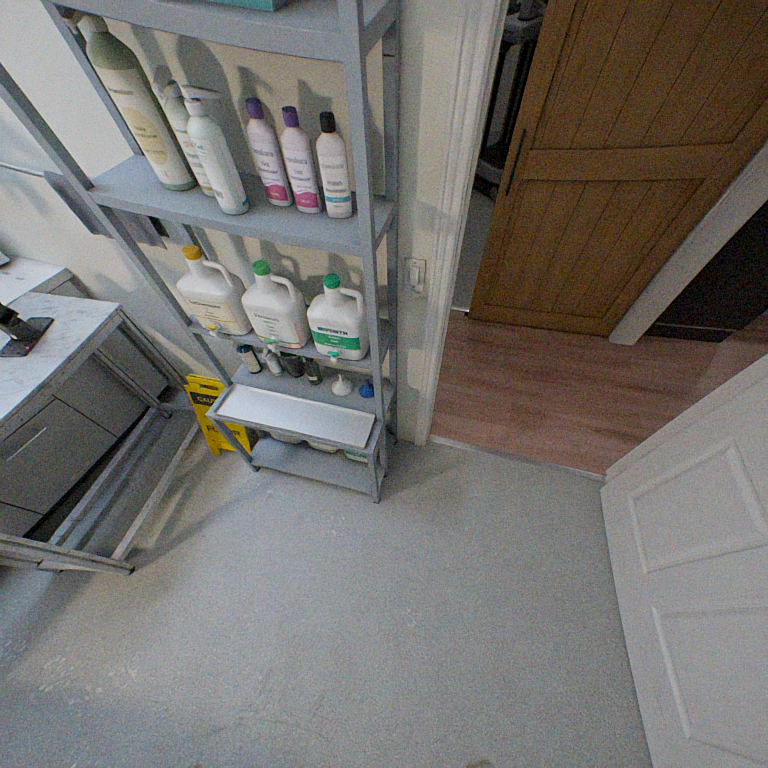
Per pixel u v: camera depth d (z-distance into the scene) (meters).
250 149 1.038
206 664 1.587
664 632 1.409
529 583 1.715
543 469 2.040
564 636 1.609
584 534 1.840
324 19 0.633
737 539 1.173
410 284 1.217
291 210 0.956
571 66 1.670
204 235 1.322
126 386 2.066
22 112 0.874
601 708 1.497
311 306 1.128
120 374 1.933
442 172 0.920
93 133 1.161
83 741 1.504
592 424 2.209
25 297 1.557
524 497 1.946
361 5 0.585
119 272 1.630
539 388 2.379
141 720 1.516
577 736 1.456
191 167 0.952
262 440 2.041
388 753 1.428
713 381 2.379
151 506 1.835
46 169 1.319
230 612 1.680
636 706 1.505
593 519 1.882
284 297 1.139
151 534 1.893
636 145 1.808
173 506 1.971
